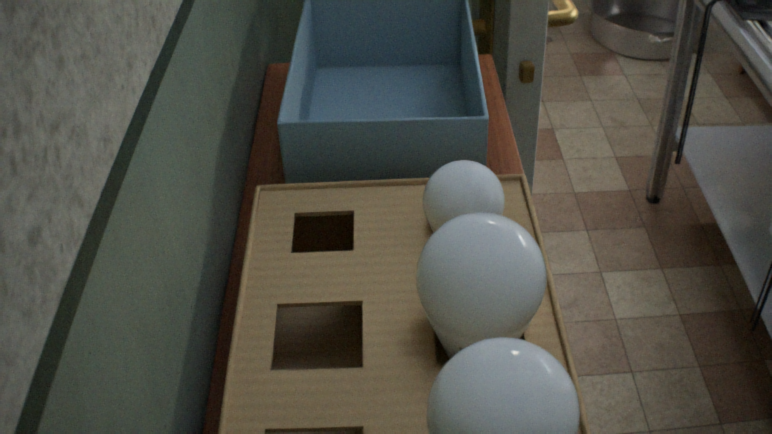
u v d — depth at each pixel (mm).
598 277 2005
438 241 353
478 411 281
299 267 425
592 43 2989
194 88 430
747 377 1725
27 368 210
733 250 1725
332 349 440
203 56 454
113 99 295
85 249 261
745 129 2100
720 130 2098
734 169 1958
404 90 653
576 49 2952
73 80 255
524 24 749
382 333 387
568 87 2736
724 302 1914
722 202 1857
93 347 262
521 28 751
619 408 1683
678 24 1906
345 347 441
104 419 267
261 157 591
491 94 650
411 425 344
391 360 373
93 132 273
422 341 382
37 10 225
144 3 338
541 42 765
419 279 358
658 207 2213
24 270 213
